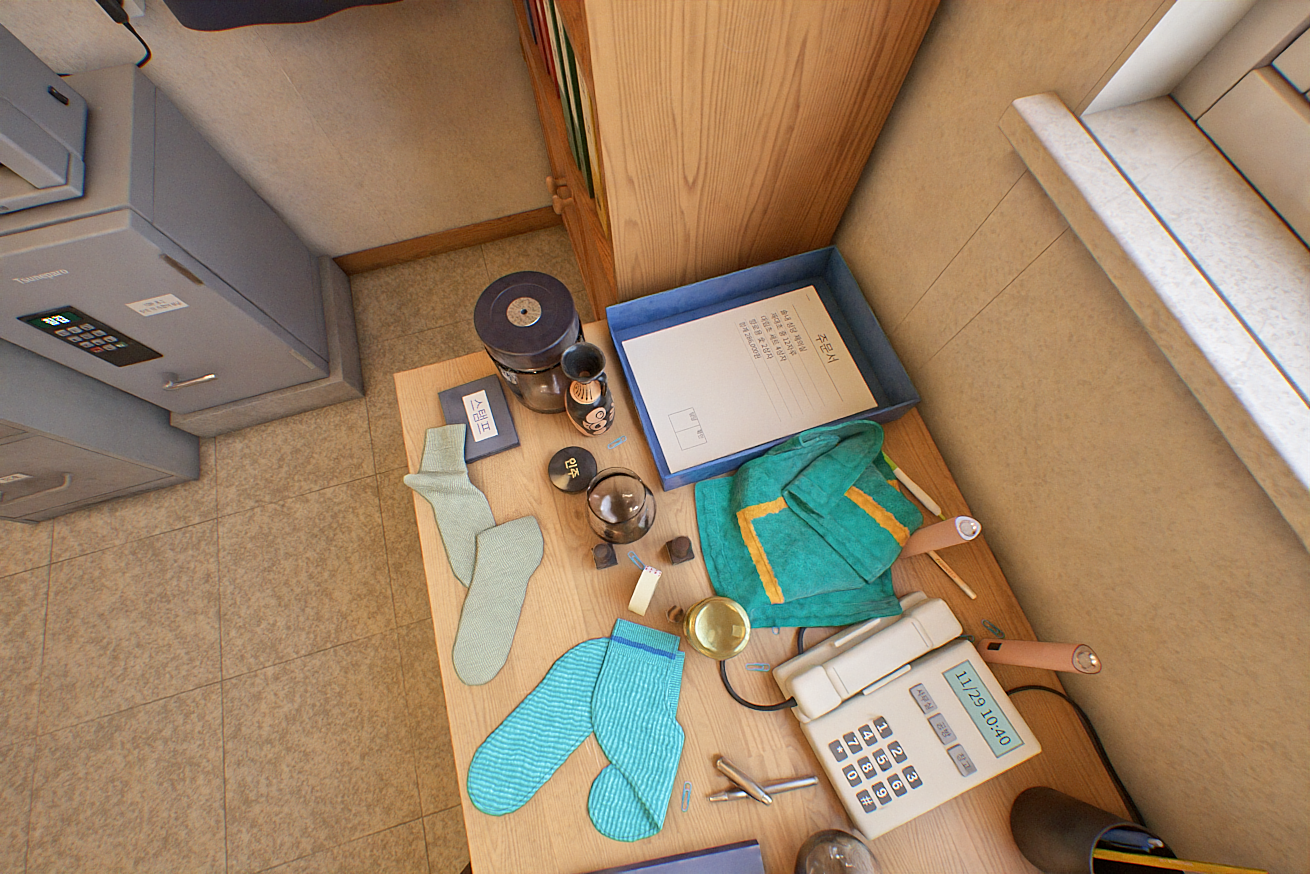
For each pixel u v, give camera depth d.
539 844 0.506
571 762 0.529
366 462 1.414
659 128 0.488
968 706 0.494
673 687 0.547
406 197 1.432
